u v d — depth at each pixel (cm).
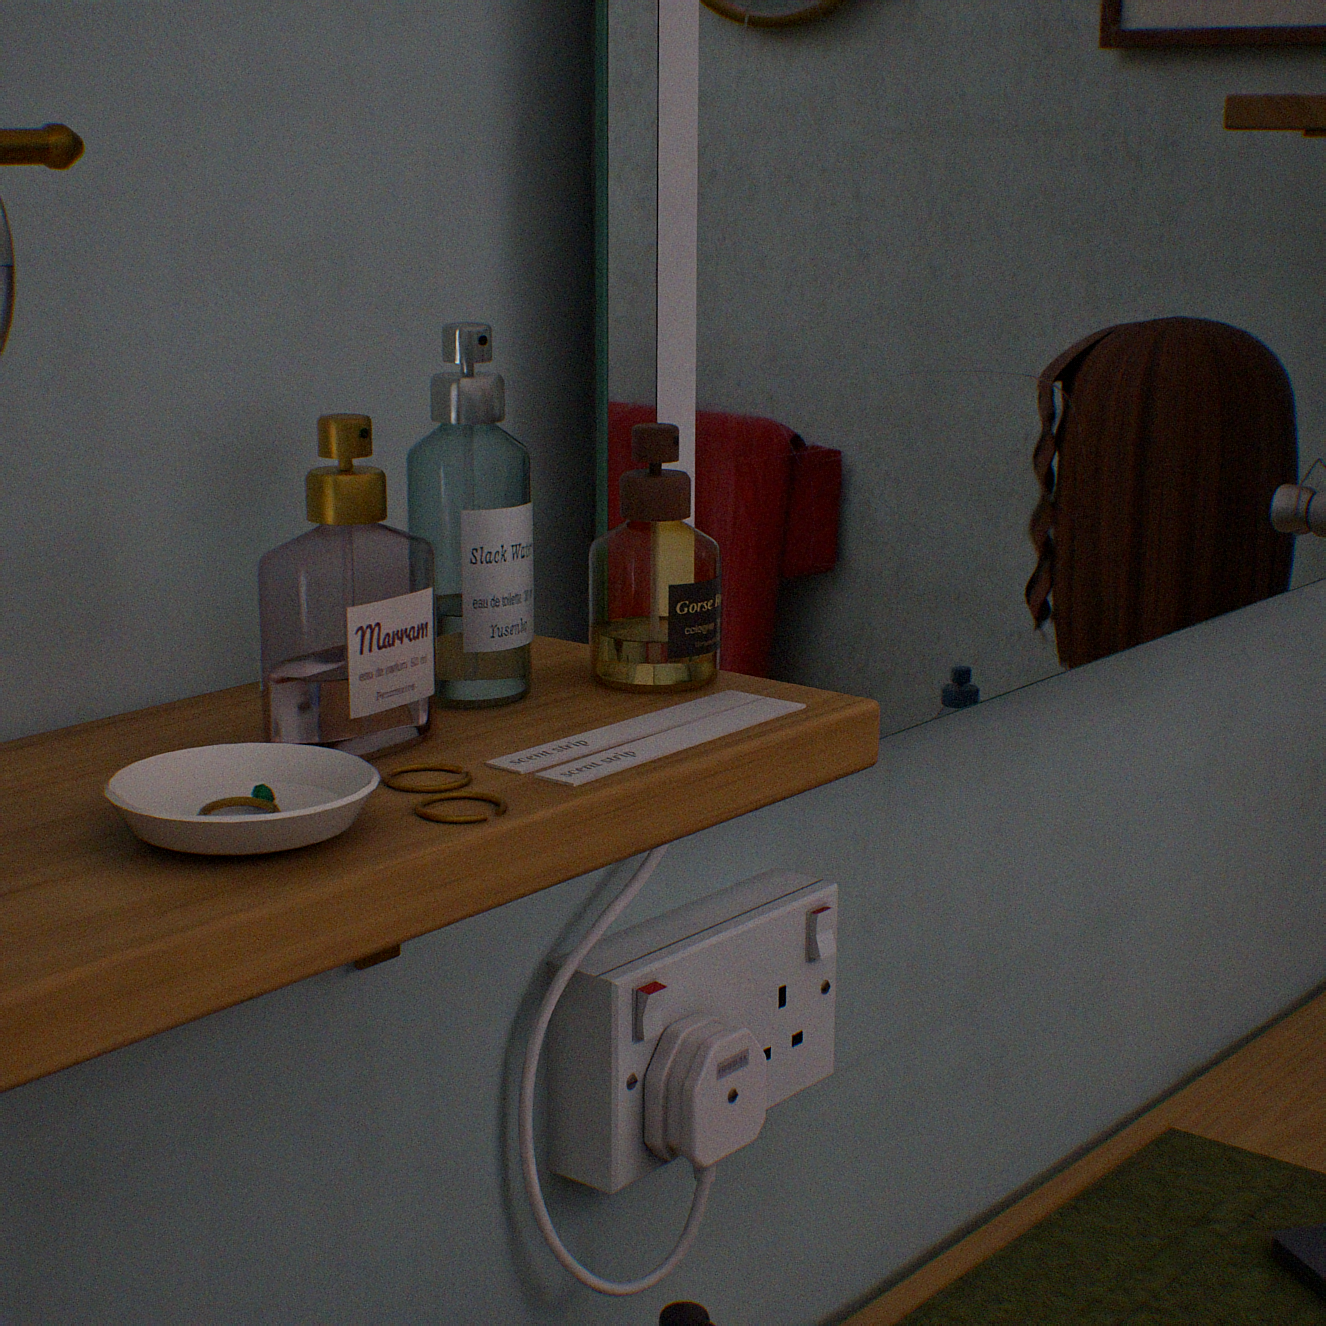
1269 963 142.9
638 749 65.7
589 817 61.5
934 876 109.6
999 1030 117.0
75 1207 71.8
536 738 67.2
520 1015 87.3
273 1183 78.4
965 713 109.6
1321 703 143.2
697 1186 90.2
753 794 67.3
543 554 84.3
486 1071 86.2
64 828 58.6
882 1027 108.0
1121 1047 128.3
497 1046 86.5
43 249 65.6
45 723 68.2
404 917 56.5
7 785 62.3
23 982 48.2
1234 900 137.3
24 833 58.1
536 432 83.0
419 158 76.5
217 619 72.7
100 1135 72.2
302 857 56.4
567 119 81.8
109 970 49.6
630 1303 95.6
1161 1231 113.6
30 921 51.9
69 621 68.3
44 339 66.1
